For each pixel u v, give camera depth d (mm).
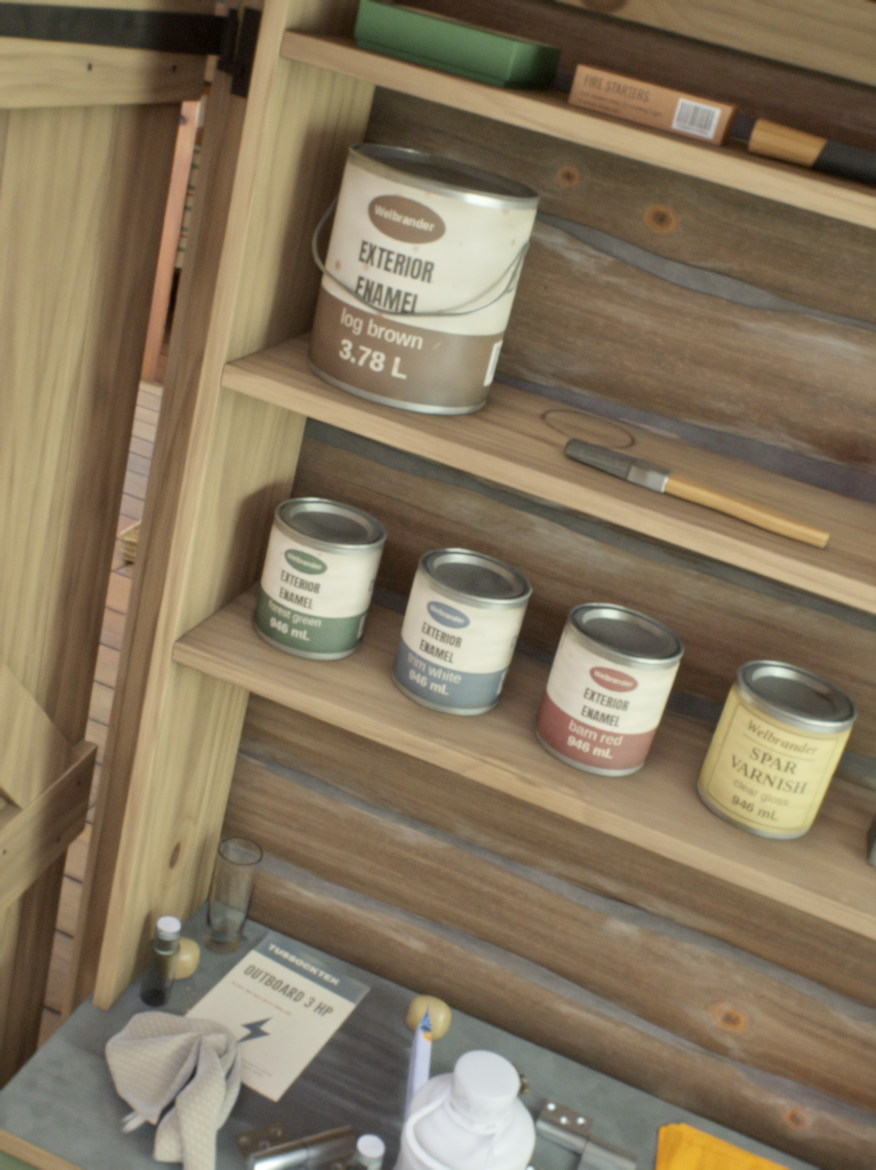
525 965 1574
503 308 1177
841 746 1194
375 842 1579
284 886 1647
